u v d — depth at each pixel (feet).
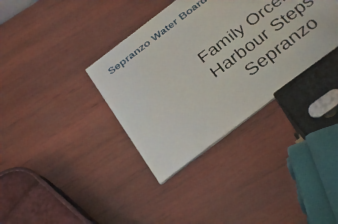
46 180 1.608
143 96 1.677
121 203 1.598
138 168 1.618
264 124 1.556
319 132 0.379
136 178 1.610
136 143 1.633
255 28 1.647
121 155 1.647
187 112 1.620
